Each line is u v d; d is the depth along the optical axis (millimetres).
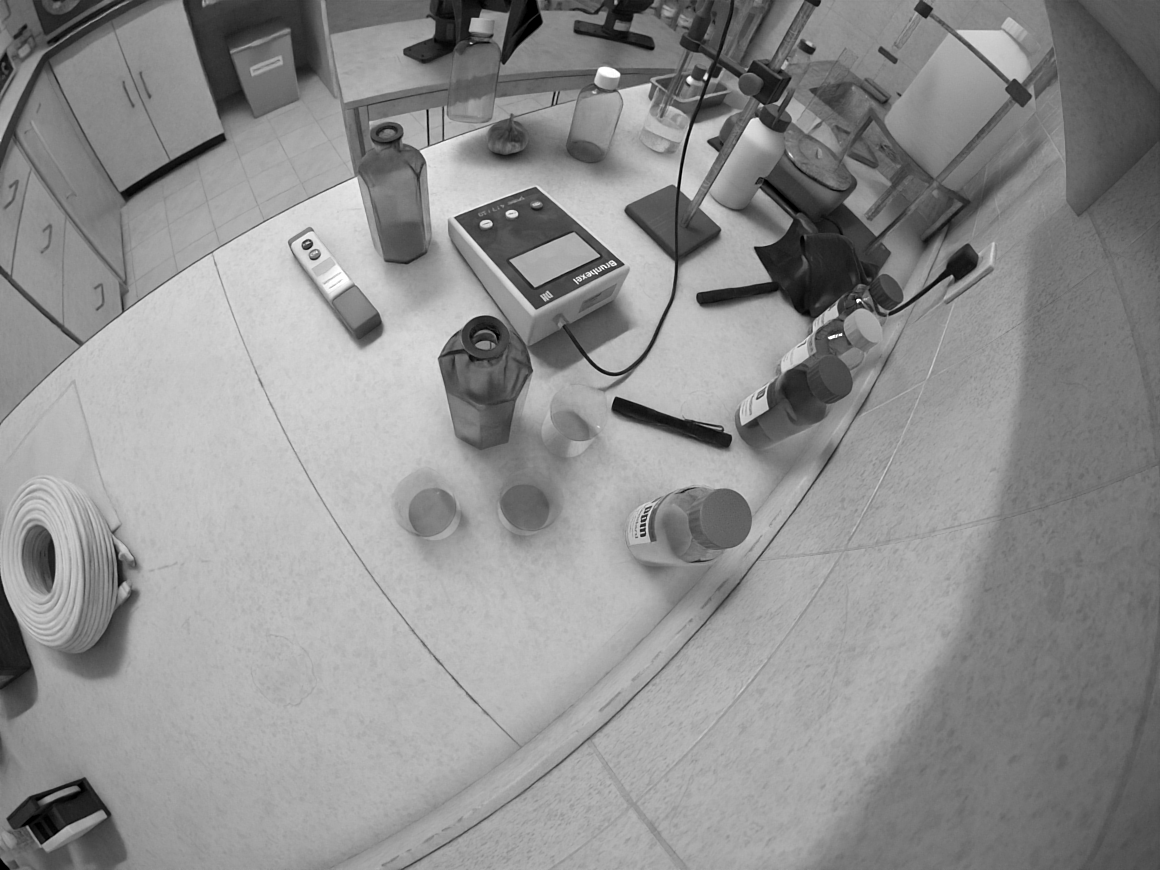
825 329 418
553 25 860
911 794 71
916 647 131
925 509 209
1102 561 77
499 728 273
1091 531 90
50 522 173
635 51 877
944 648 118
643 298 501
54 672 131
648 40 907
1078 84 184
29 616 120
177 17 871
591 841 138
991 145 519
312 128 1652
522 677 299
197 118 1271
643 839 125
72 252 704
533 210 467
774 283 550
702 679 237
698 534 263
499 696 286
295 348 374
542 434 394
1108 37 135
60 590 153
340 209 458
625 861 114
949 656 112
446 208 494
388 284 431
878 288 428
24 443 214
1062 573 91
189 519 273
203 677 214
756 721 165
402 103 657
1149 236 131
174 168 1373
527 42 791
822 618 205
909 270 698
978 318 334
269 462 321
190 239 1259
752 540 358
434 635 298
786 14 1284
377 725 248
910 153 622
